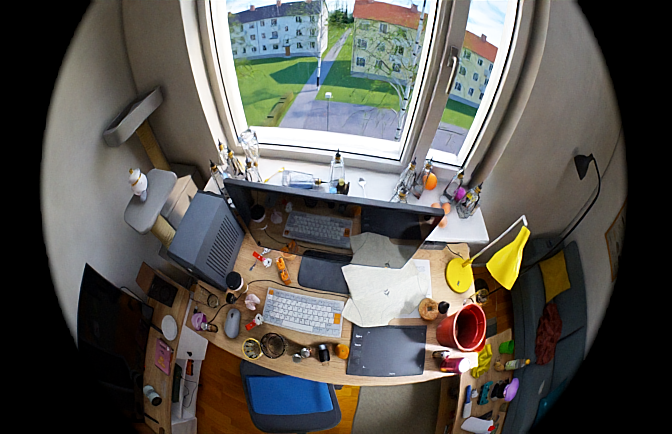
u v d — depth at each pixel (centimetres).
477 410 35.0
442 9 36.8
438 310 59.7
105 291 26.2
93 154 31.2
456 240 67.3
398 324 57.9
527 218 82.1
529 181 62.4
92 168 31.4
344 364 49.2
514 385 28.3
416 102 65.3
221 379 77.4
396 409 71.6
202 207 56.3
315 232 49.1
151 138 66.4
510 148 54.8
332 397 56.0
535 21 19.6
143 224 44.4
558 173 50.9
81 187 23.3
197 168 94.5
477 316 45.5
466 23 35.8
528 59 32.3
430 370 44.6
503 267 33.9
